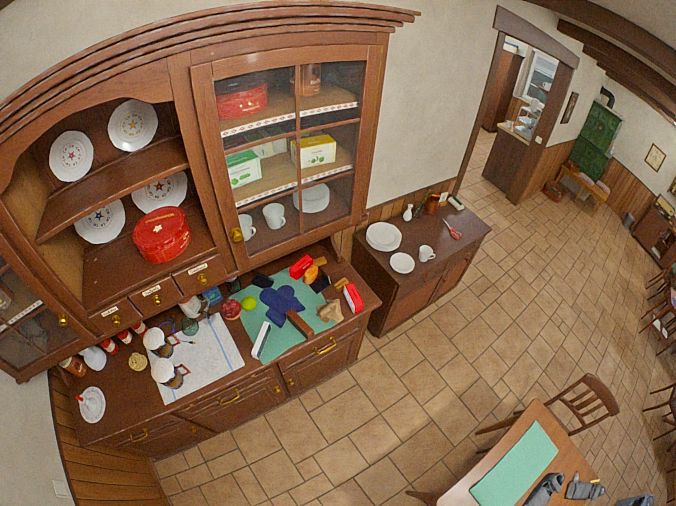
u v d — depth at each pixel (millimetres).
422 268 1647
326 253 1572
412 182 1783
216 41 420
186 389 1042
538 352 2158
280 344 1224
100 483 776
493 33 1150
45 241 511
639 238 3382
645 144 2785
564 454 971
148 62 376
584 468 885
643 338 2172
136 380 1027
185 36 367
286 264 1509
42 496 354
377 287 1822
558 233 3272
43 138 462
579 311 2451
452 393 1952
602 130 3099
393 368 2082
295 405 1865
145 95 422
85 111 521
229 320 1279
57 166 542
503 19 1071
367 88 699
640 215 3436
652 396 1651
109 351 1049
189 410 1108
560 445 1010
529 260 2889
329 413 1843
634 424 1510
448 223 1918
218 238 809
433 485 1502
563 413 1759
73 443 775
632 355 2042
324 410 1855
